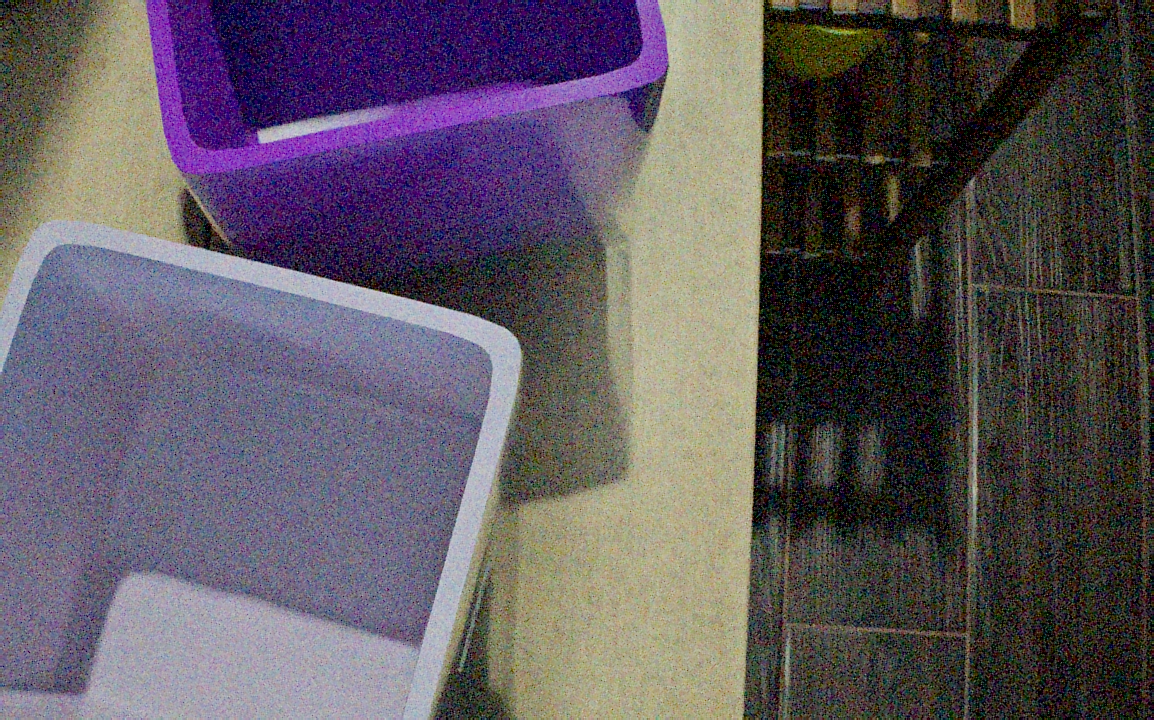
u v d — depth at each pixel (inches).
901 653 42.78
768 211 41.62
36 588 13.01
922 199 36.70
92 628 14.45
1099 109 45.72
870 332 44.84
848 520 43.72
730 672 14.39
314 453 14.63
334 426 14.67
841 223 41.48
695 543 14.68
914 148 33.70
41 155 16.17
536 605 14.69
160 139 16.08
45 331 11.70
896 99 42.02
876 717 42.46
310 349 12.87
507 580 14.76
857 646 42.94
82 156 16.12
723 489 14.77
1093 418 43.70
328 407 14.72
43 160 16.15
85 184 16.04
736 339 15.07
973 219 45.32
